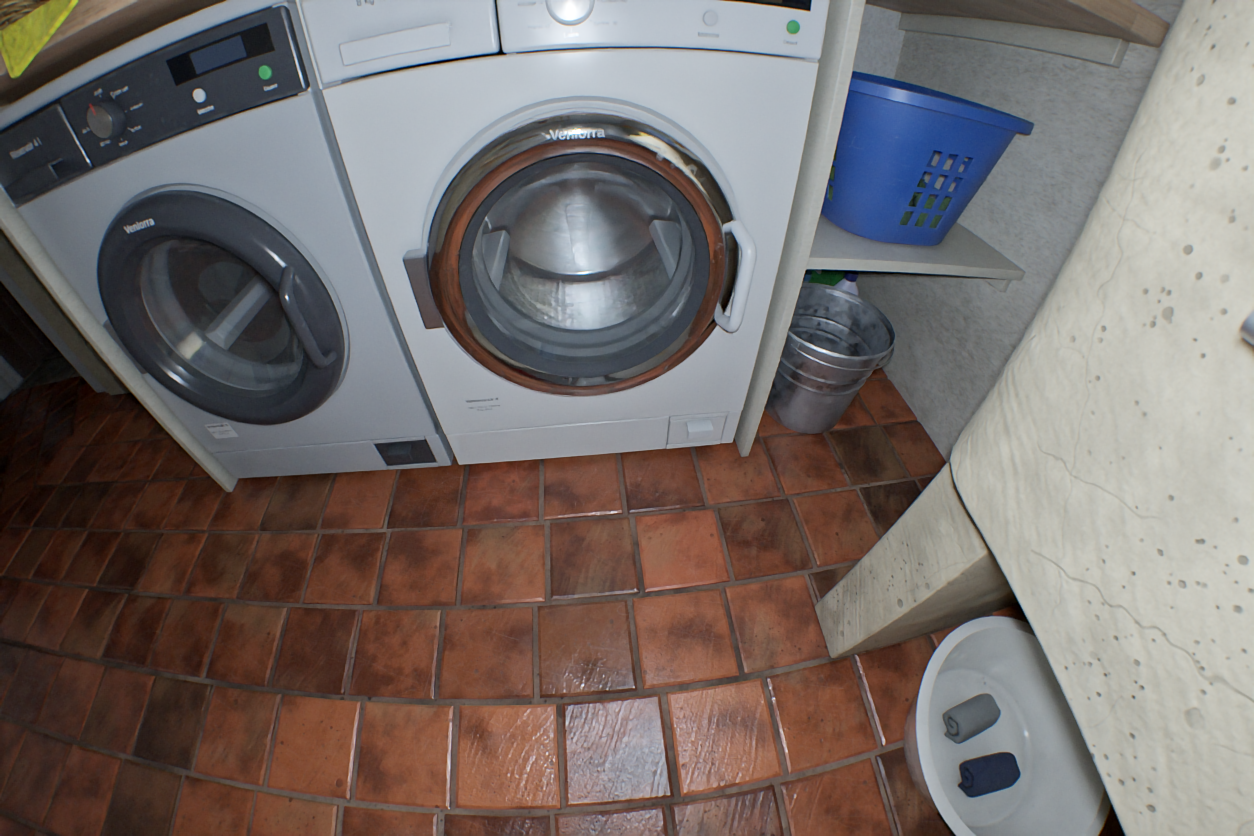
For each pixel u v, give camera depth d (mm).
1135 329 151
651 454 934
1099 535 178
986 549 329
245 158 411
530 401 781
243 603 685
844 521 804
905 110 464
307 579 732
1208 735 100
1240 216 91
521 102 429
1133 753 135
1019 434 240
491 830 470
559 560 769
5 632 543
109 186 380
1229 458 108
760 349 764
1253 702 85
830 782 496
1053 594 209
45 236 392
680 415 851
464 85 406
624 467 912
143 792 421
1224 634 103
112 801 397
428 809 487
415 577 742
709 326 637
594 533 806
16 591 616
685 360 690
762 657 638
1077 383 192
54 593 631
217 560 739
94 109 296
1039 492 224
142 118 336
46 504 807
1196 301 117
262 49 327
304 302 531
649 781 519
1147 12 262
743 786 510
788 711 576
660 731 568
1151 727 129
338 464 863
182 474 896
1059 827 331
